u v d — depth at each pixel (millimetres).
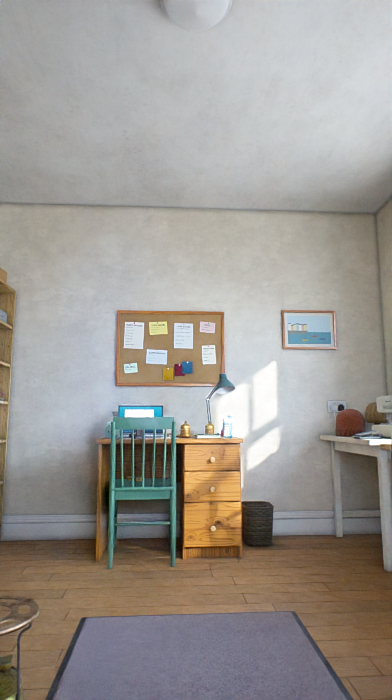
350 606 2147
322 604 2171
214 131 2827
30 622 1278
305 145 2972
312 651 1716
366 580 2496
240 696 1437
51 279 3679
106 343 3630
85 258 3723
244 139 2908
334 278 3835
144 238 3781
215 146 2981
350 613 2069
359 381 3716
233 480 2950
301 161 3155
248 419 3612
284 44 2175
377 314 3812
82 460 3484
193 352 3651
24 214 3746
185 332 3670
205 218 3842
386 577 2543
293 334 3728
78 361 3594
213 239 3818
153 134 2855
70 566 2748
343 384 3704
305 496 3551
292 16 2025
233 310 3738
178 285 3739
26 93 2496
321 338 3738
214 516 2909
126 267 3734
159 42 2162
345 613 2069
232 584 2439
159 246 3779
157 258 3762
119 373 3588
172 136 2875
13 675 1334
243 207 3832
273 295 3779
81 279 3695
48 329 3617
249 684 1504
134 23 2058
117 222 3787
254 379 3663
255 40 2152
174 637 1830
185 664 1627
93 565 2766
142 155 3080
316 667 1605
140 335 3643
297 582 2468
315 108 2621
